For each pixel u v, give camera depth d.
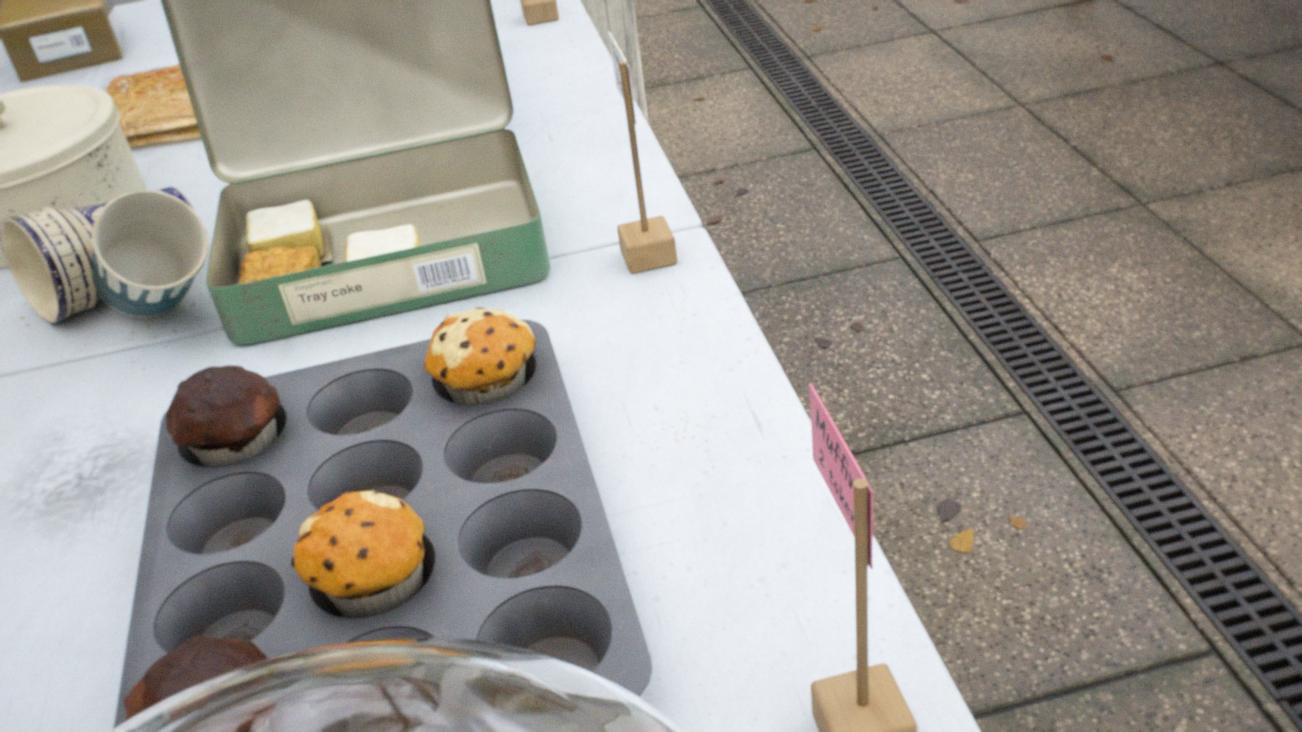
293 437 0.757
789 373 2.015
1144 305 2.056
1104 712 1.417
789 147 2.683
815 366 2.023
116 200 0.878
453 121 1.050
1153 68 2.799
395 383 0.807
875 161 2.593
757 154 2.673
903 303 2.143
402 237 0.942
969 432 1.844
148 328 0.945
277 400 0.758
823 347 2.064
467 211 1.041
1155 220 2.270
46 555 0.741
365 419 0.815
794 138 2.716
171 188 1.012
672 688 0.606
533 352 0.803
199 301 0.970
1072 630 1.519
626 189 1.043
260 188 1.023
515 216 1.023
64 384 0.894
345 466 0.744
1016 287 2.144
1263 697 1.409
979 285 2.176
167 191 1.007
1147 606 1.536
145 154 1.221
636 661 0.582
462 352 0.752
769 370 0.810
